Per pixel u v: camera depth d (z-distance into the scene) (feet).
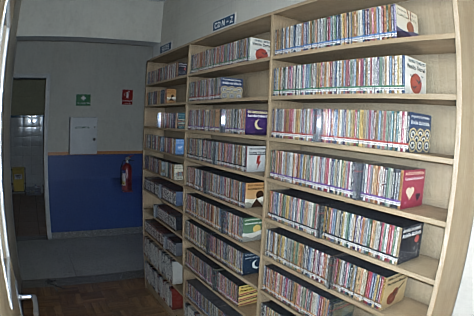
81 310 9.053
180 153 8.631
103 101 15.086
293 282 5.108
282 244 5.312
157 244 10.122
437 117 3.747
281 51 5.176
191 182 7.848
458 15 2.801
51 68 13.644
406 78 3.506
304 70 4.788
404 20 3.575
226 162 6.602
